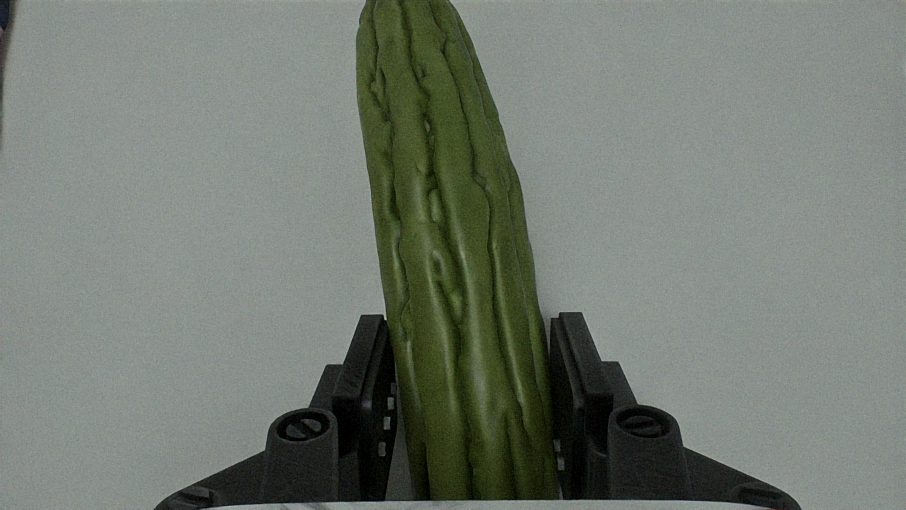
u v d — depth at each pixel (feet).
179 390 0.574
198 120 0.624
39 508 0.551
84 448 0.562
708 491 0.357
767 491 0.346
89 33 0.637
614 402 0.443
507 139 0.631
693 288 0.609
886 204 0.633
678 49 0.657
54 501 0.553
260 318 0.589
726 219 0.624
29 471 0.556
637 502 0.291
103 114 0.621
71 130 0.617
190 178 0.612
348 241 0.606
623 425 0.397
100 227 0.600
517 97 0.640
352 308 0.594
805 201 0.630
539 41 0.653
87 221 0.601
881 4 0.676
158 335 0.583
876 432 0.590
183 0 0.647
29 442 0.561
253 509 0.291
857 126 0.648
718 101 0.647
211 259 0.598
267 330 0.587
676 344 0.598
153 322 0.585
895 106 0.654
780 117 0.647
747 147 0.639
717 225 0.622
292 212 0.609
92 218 0.601
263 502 0.328
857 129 0.647
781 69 0.657
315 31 0.646
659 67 0.652
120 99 0.625
